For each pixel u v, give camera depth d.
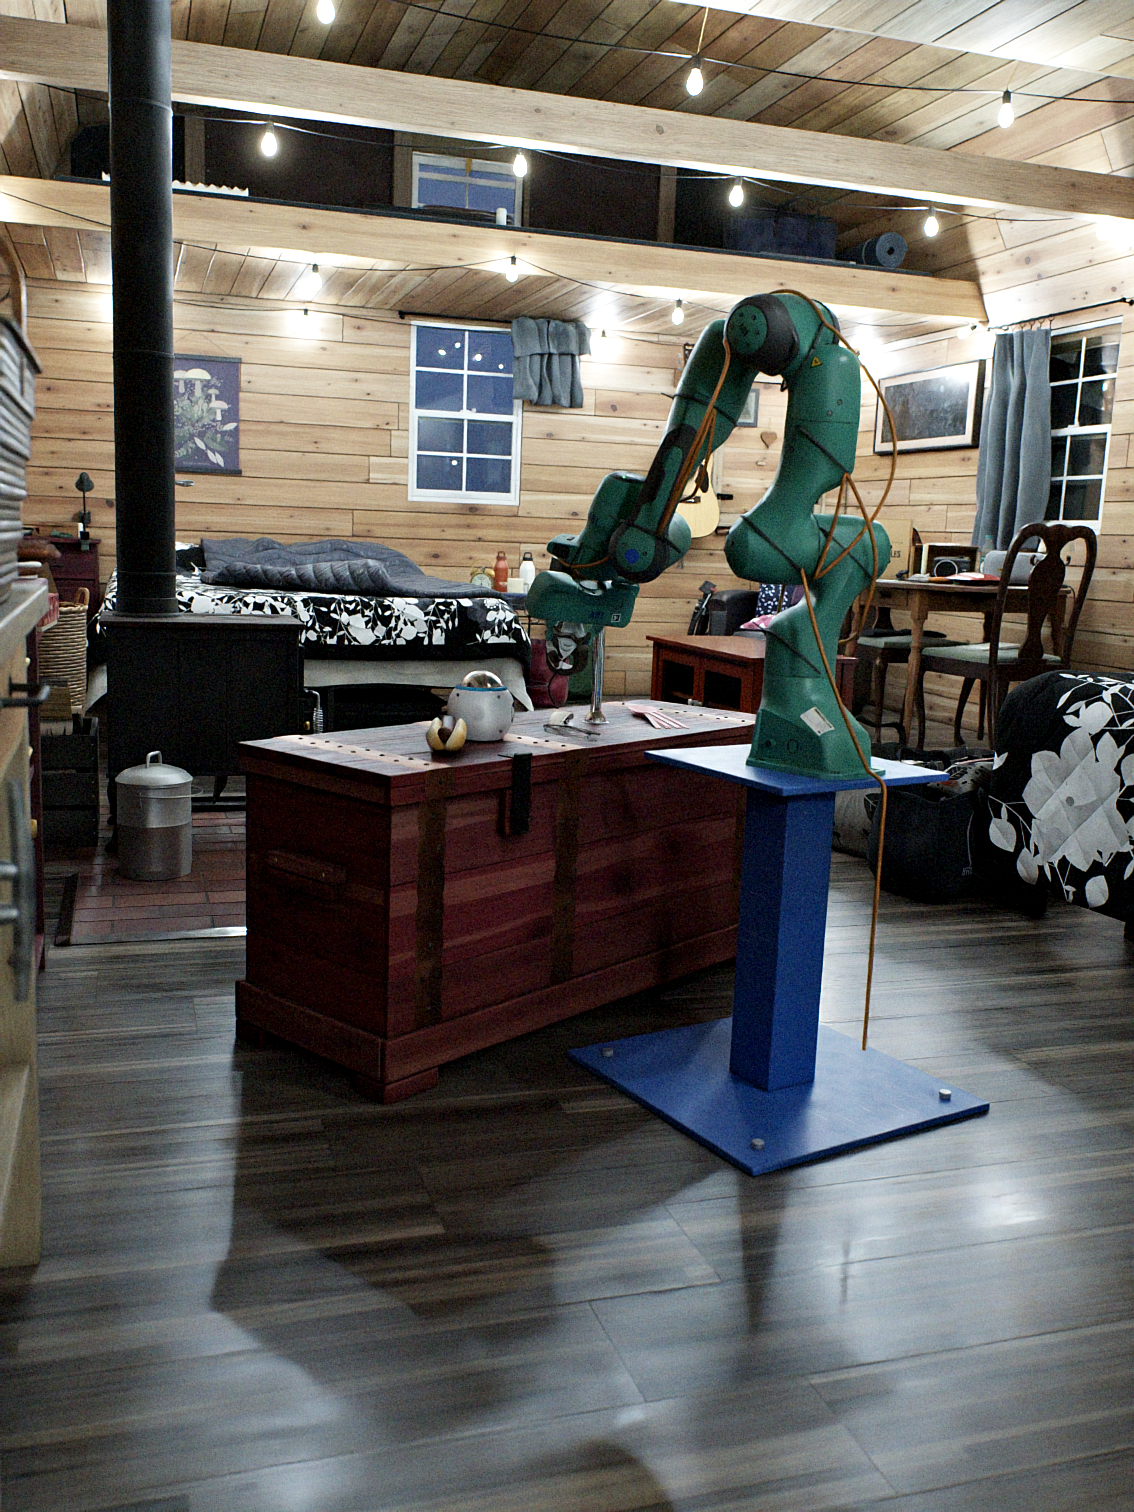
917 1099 2.133
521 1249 1.663
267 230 5.379
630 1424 1.343
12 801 0.981
